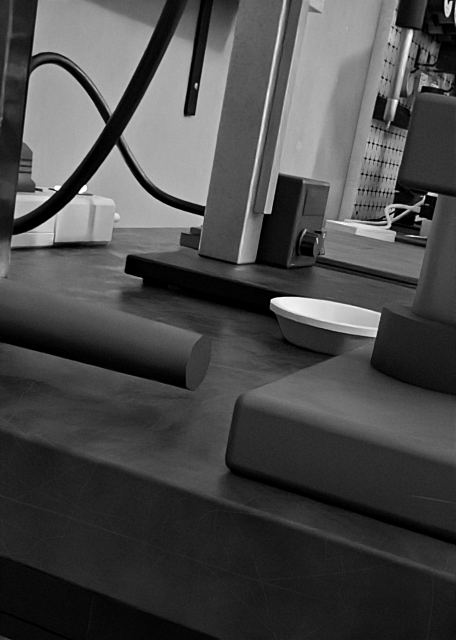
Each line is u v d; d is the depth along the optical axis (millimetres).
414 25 556
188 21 1002
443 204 318
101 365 338
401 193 1644
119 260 661
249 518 252
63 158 869
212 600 261
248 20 585
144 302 520
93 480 269
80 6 832
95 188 929
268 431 267
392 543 246
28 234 633
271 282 567
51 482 275
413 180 303
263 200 612
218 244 620
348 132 1549
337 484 262
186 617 266
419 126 299
